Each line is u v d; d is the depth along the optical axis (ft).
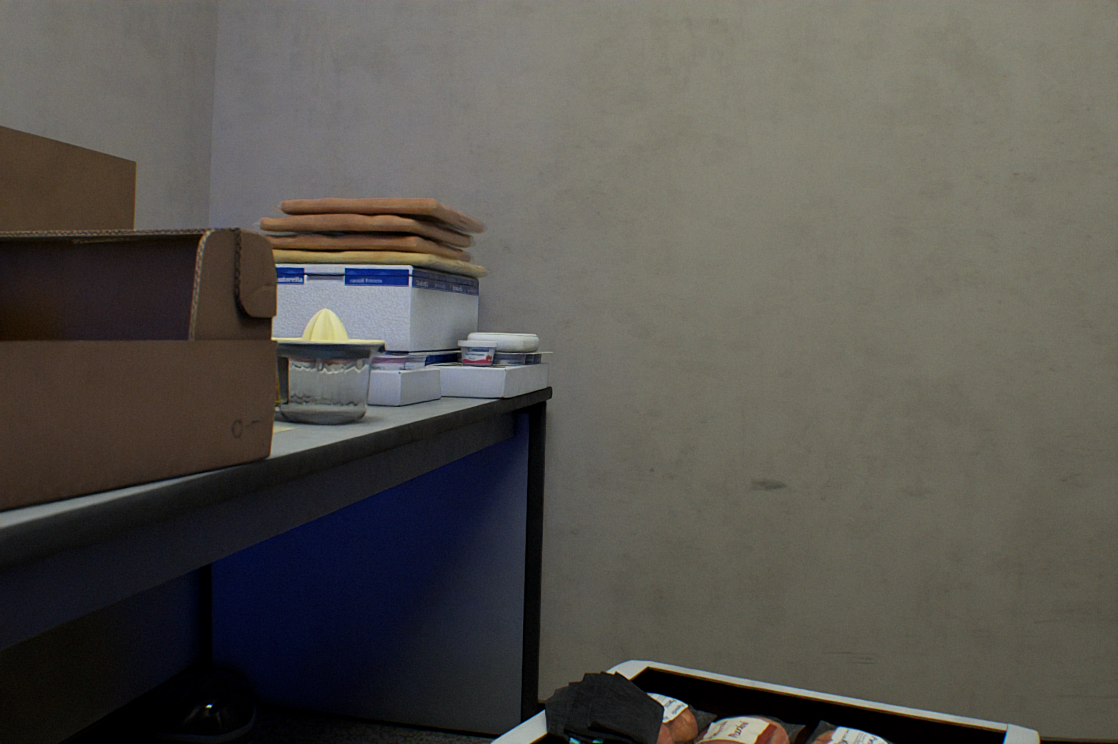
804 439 6.533
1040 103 6.208
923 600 6.401
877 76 6.403
